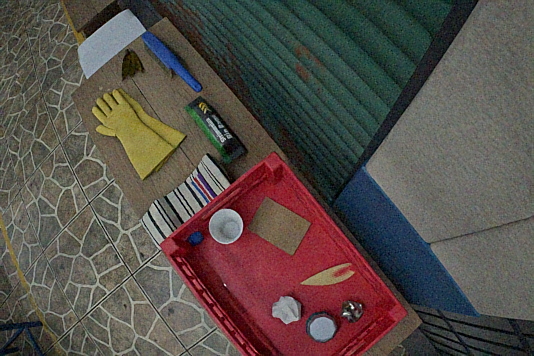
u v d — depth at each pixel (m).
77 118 1.822
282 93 1.051
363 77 0.609
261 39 0.890
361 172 0.569
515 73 0.190
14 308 1.570
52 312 1.582
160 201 0.830
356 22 0.508
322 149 1.092
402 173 0.453
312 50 0.698
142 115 0.899
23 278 1.617
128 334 1.575
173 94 0.913
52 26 2.007
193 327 1.589
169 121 0.897
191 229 0.751
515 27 0.162
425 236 0.518
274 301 0.788
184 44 0.947
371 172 0.544
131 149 0.867
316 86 0.810
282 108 1.158
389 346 0.776
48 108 1.845
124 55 0.945
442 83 0.271
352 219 0.815
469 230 0.387
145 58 0.940
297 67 0.824
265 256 0.810
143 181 0.863
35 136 1.806
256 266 0.805
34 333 1.544
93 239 1.676
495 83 0.215
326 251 0.812
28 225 1.687
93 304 1.603
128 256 1.659
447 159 0.340
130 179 0.865
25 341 1.526
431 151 0.358
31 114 1.842
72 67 1.903
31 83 1.897
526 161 0.232
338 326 0.775
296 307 0.744
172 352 1.560
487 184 0.302
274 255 0.810
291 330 0.774
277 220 0.822
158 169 0.864
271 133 1.560
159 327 1.586
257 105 1.428
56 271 1.635
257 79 1.163
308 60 0.748
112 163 0.874
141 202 0.852
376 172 0.527
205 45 1.456
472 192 0.334
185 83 0.919
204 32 1.339
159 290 1.625
